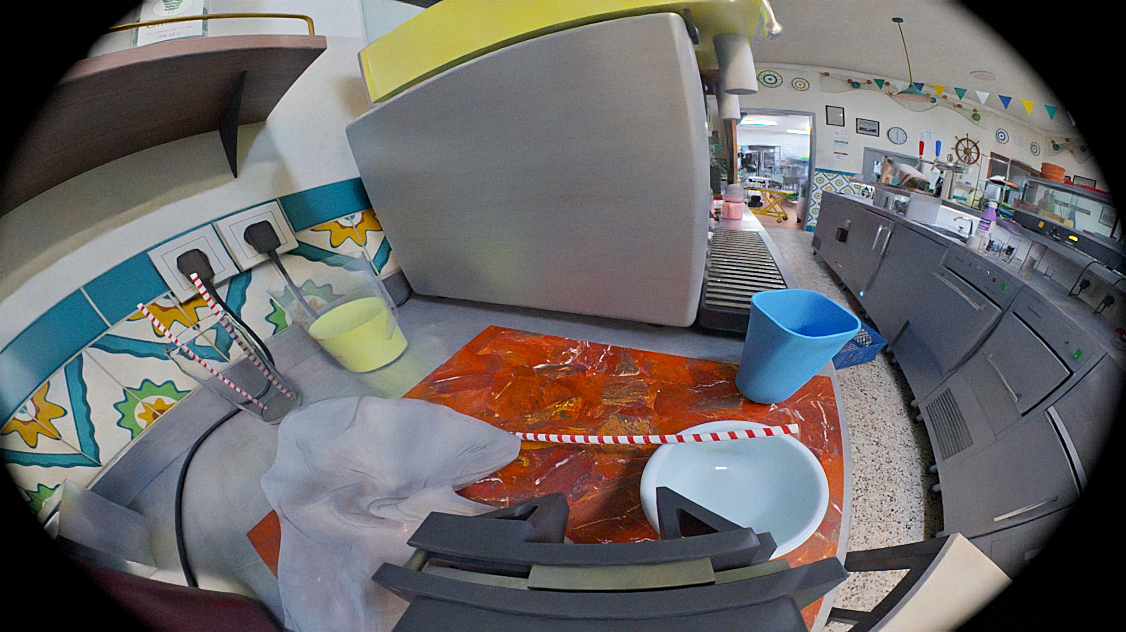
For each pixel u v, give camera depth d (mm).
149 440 124
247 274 255
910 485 421
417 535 54
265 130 200
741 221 704
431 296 467
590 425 200
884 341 955
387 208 327
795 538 65
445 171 252
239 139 179
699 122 141
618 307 287
